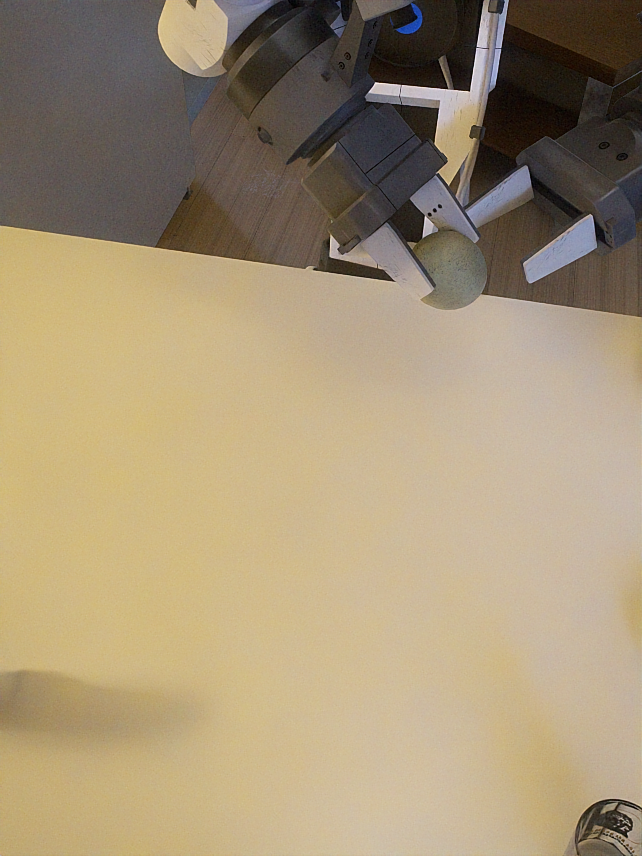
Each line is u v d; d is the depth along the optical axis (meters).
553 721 0.542
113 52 1.647
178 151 2.064
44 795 0.515
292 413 0.713
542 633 0.582
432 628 0.585
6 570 0.616
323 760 0.527
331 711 0.547
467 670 0.565
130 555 0.624
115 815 0.507
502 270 1.972
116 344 0.768
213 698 0.553
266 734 0.538
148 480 0.668
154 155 1.925
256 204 2.146
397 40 0.799
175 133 2.026
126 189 1.810
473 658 0.570
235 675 0.563
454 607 0.595
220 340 0.771
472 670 0.565
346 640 0.579
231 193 2.178
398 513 0.647
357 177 0.599
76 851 0.494
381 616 0.591
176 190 2.094
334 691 0.556
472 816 0.505
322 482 0.666
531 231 2.067
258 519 0.644
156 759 0.528
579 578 0.609
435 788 0.516
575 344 0.764
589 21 1.813
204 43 0.612
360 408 0.716
